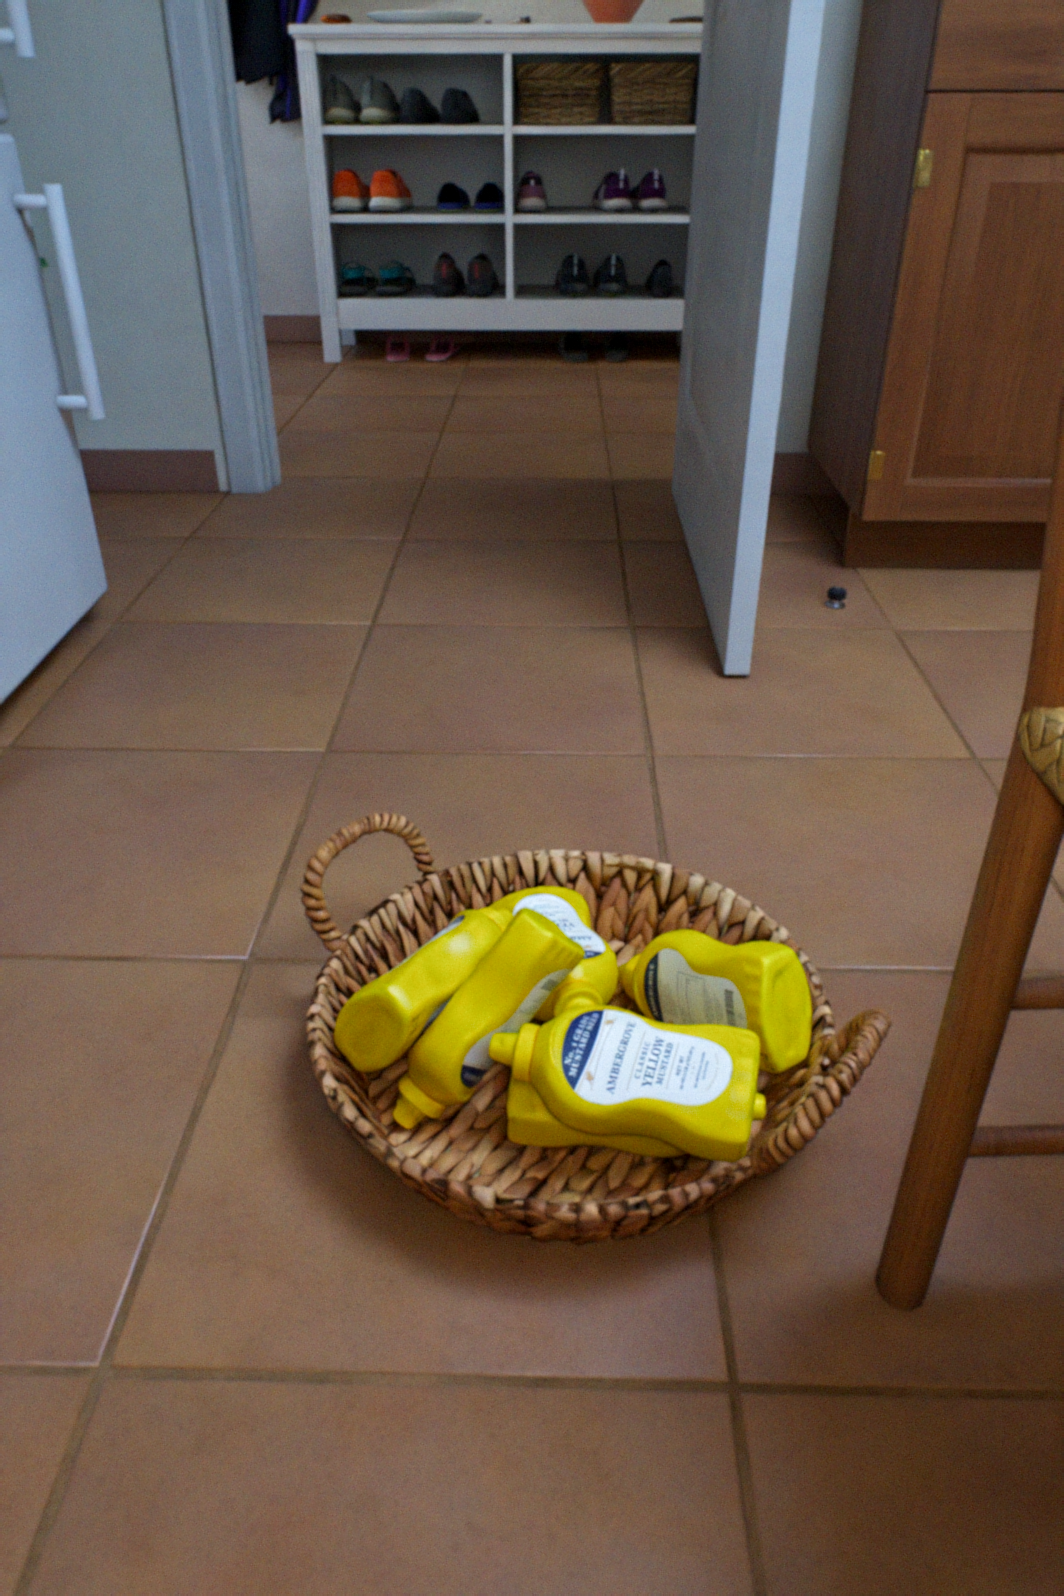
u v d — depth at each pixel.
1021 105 1.532
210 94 1.957
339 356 3.488
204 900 1.132
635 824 1.251
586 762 1.369
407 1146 0.851
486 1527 0.633
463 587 1.866
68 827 1.247
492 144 3.466
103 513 2.205
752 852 1.204
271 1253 0.784
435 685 1.550
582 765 1.363
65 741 1.415
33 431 1.482
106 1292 0.759
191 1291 0.759
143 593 1.846
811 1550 0.623
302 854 1.202
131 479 2.315
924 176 1.577
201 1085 0.921
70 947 1.069
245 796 1.302
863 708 1.490
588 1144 0.839
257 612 1.775
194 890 1.146
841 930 1.090
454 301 3.403
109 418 2.261
